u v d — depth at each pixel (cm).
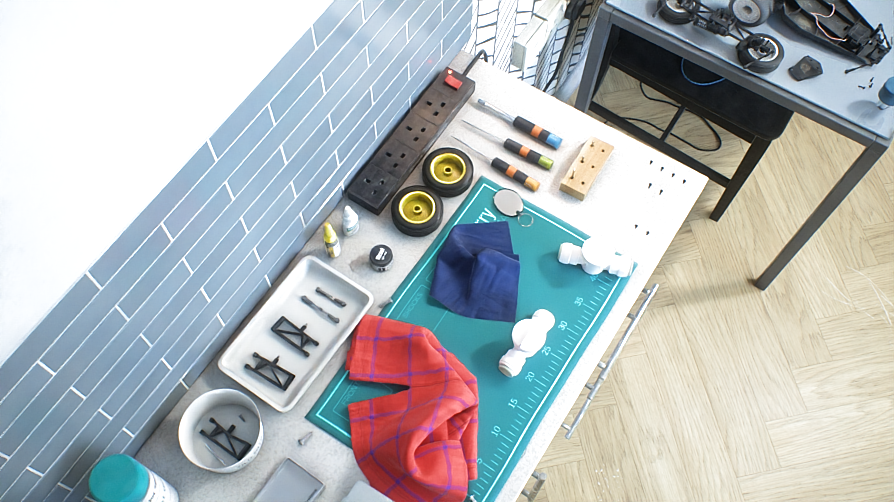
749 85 180.9
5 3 67.4
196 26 89.7
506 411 132.3
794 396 225.4
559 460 218.4
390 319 137.8
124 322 107.1
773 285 238.9
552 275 142.1
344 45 120.2
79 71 78.3
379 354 134.6
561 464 218.0
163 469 129.0
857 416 223.0
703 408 224.1
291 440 130.7
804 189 251.9
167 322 116.8
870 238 245.0
